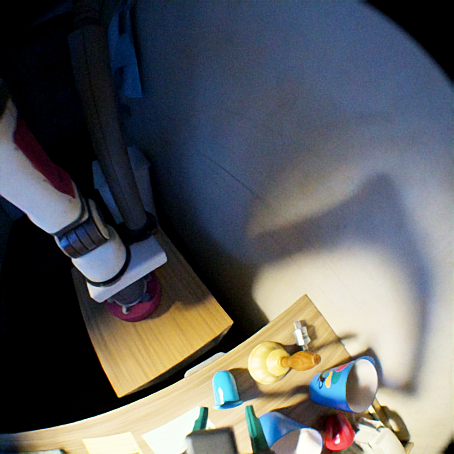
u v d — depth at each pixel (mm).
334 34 55
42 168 93
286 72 151
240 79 221
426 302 116
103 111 150
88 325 423
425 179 82
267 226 394
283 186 296
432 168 68
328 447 158
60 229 169
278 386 261
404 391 143
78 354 865
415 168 88
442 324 88
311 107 164
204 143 445
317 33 69
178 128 527
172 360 398
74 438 163
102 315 444
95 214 224
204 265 1030
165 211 1358
